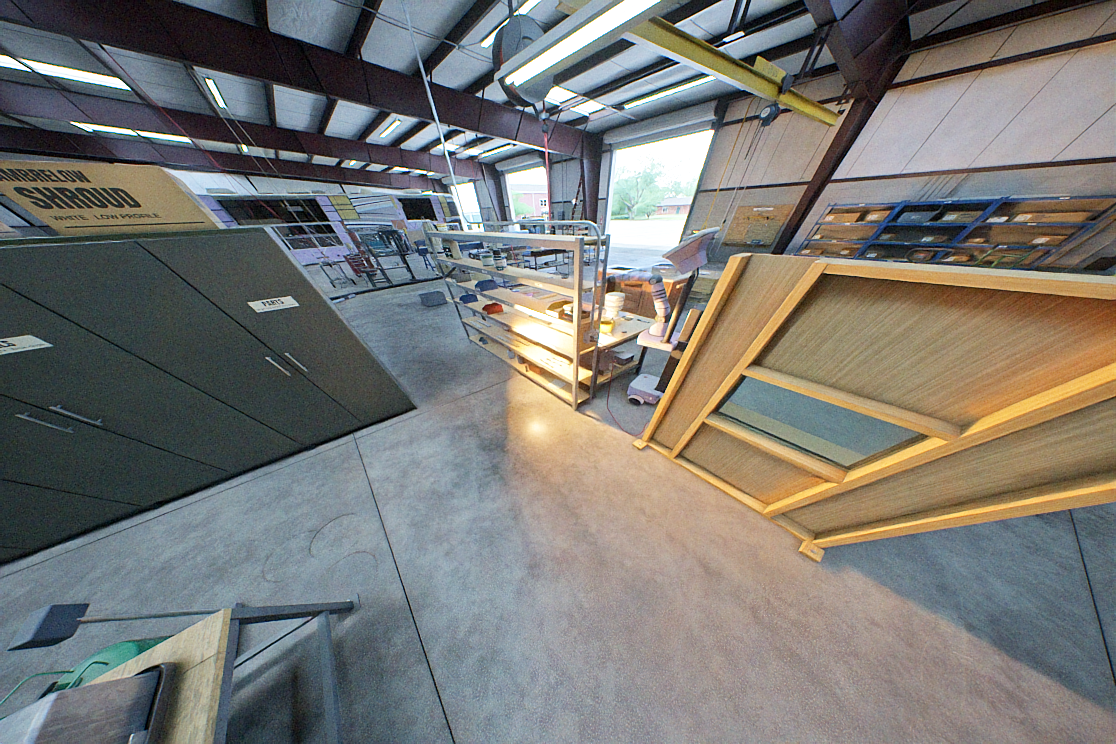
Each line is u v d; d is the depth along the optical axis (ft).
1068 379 2.116
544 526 5.249
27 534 4.866
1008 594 4.098
